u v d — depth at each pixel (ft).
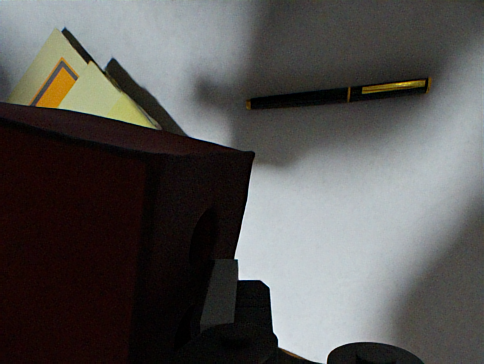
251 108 1.175
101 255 0.248
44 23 1.202
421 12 1.092
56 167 0.236
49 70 1.181
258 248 1.296
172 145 0.290
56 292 0.269
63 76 1.180
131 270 0.246
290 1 1.117
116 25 1.180
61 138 0.229
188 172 0.251
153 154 0.219
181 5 1.149
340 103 1.163
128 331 0.264
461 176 1.177
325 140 1.192
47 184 0.242
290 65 1.154
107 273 0.252
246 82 1.177
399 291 1.280
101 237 0.243
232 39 1.154
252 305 0.285
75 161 0.232
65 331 0.278
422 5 1.088
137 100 1.224
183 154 0.242
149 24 1.169
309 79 1.157
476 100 1.127
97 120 0.340
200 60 1.177
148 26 1.171
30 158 0.239
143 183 0.224
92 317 0.268
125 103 1.088
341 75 1.146
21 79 1.197
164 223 0.243
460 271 1.244
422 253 1.243
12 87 1.257
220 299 0.262
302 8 1.118
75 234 0.248
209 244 0.333
